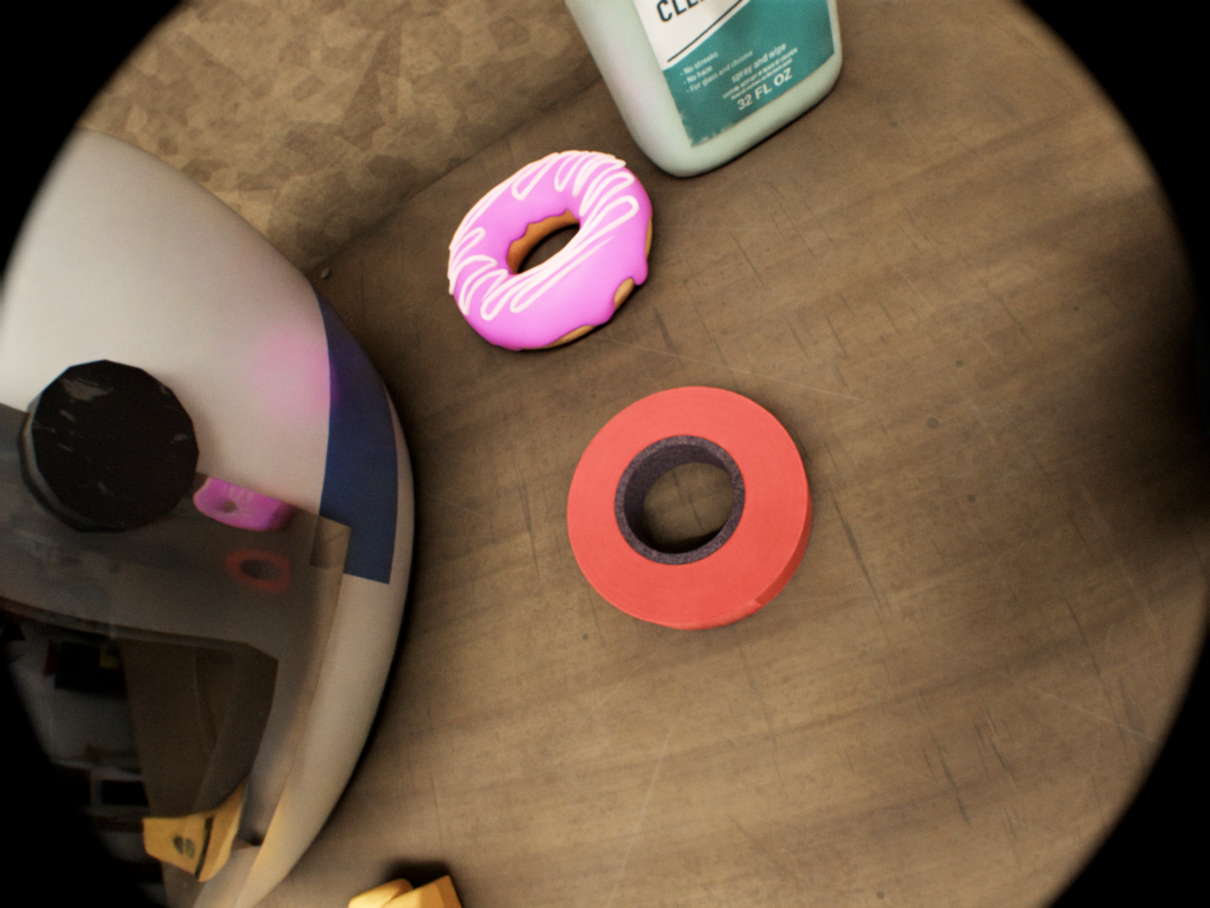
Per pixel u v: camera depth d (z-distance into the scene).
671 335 0.229
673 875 0.160
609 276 0.220
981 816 0.133
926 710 0.148
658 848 0.165
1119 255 0.162
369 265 0.347
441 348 0.287
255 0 0.231
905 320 0.189
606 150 0.287
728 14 0.185
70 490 0.096
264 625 0.145
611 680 0.190
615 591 0.180
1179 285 0.149
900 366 0.184
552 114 0.320
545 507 0.226
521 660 0.207
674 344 0.226
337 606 0.171
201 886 0.142
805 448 0.189
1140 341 0.152
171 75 0.247
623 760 0.179
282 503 0.152
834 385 0.192
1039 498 0.153
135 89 0.244
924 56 0.223
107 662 0.242
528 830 0.184
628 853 0.168
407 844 0.200
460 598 0.229
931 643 0.153
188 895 0.142
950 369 0.177
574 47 0.300
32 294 0.101
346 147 0.318
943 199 0.197
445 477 0.255
